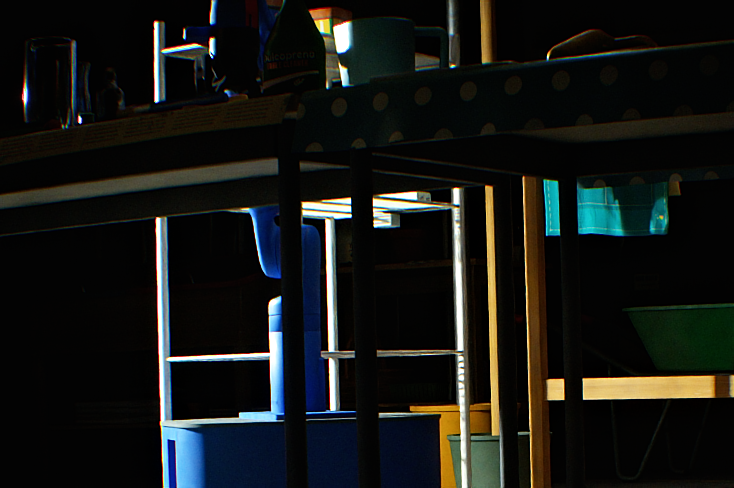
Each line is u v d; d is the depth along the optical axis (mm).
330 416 3270
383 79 2292
